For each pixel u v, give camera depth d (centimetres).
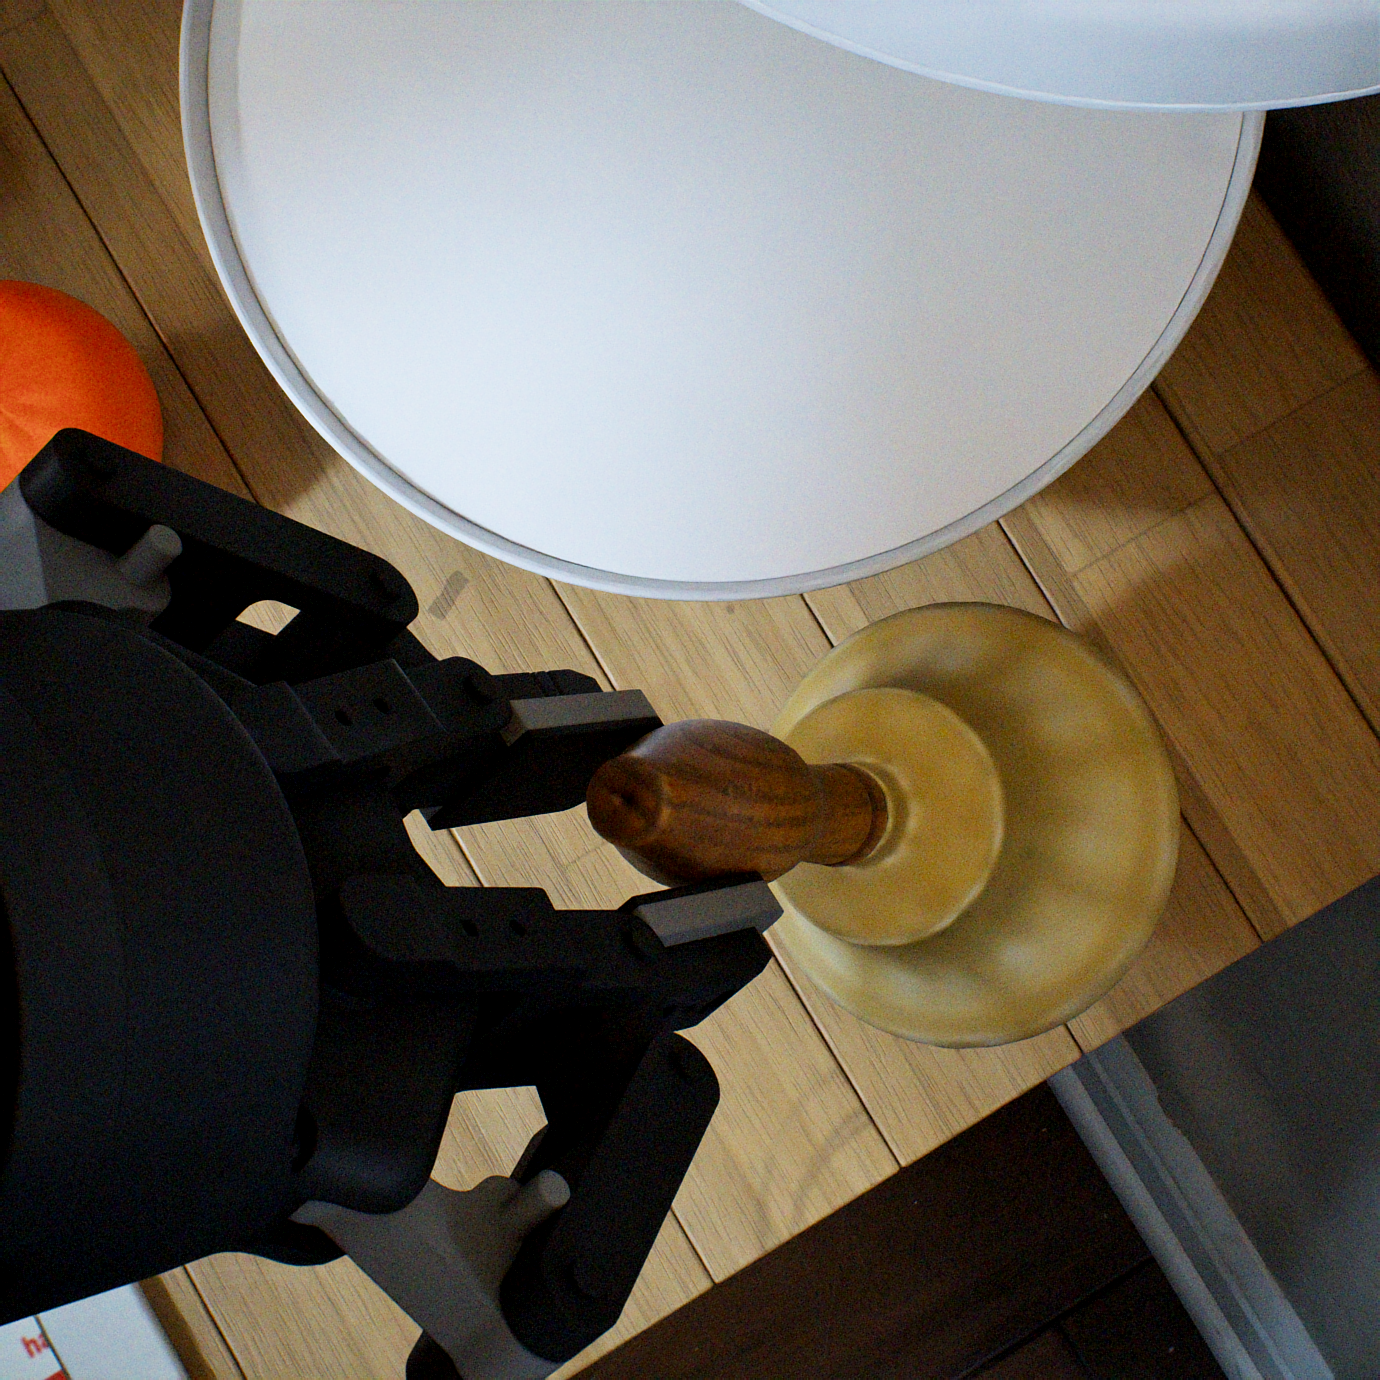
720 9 54.8
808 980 62.7
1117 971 54.1
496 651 63.7
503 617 63.9
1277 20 28.6
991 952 52.8
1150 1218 149.2
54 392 58.3
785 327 54.2
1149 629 64.5
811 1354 148.7
